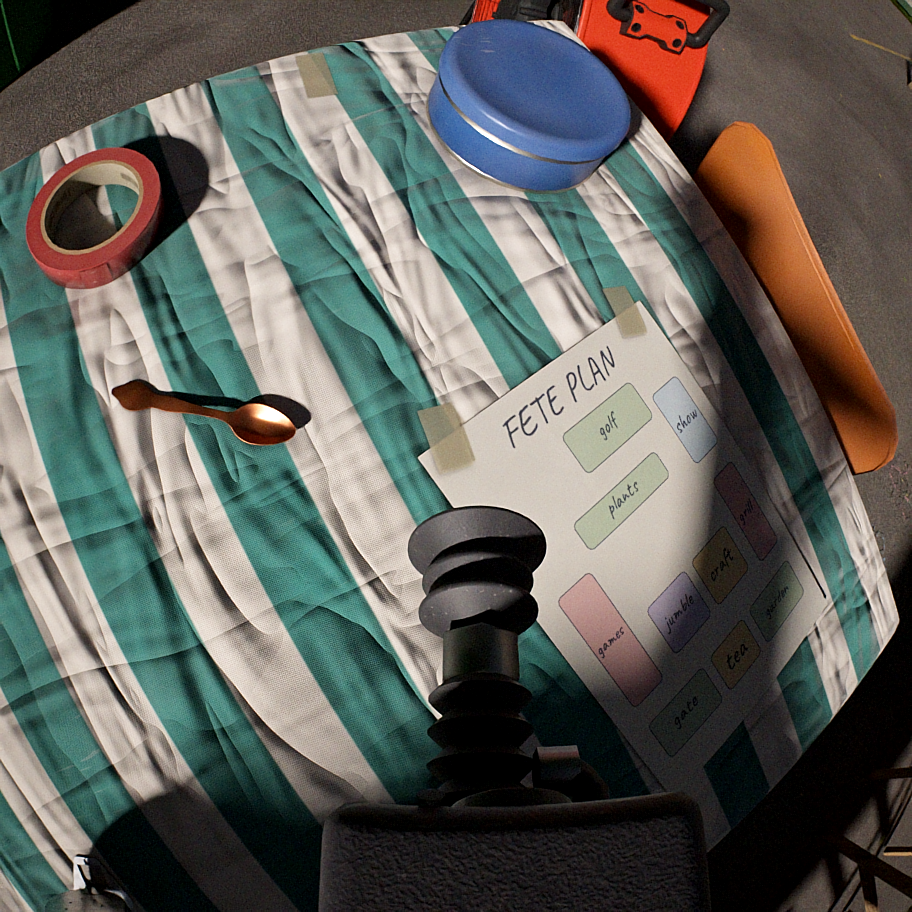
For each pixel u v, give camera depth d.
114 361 0.312
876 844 1.292
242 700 0.295
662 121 0.842
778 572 0.415
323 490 0.334
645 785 0.350
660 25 0.681
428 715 0.323
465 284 0.389
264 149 0.369
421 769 0.314
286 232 0.361
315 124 0.385
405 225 0.386
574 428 0.387
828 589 0.433
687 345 0.435
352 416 0.348
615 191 0.451
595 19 0.688
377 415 0.353
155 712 0.278
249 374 0.335
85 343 0.308
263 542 0.318
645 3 0.681
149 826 0.257
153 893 0.244
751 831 1.165
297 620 0.314
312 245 0.364
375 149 0.394
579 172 0.410
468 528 0.099
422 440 0.358
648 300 0.433
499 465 0.367
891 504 1.550
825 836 1.196
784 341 0.475
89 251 0.295
